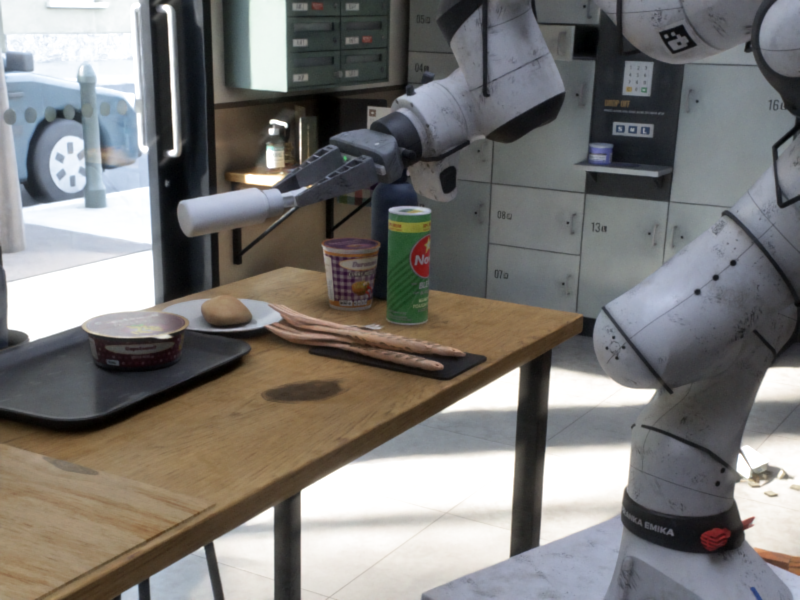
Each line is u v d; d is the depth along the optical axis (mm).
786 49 1010
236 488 1264
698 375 1207
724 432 1255
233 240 4616
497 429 4160
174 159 4481
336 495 3589
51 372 1612
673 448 1254
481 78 1331
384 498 3575
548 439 4080
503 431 4143
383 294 2033
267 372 1644
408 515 3464
